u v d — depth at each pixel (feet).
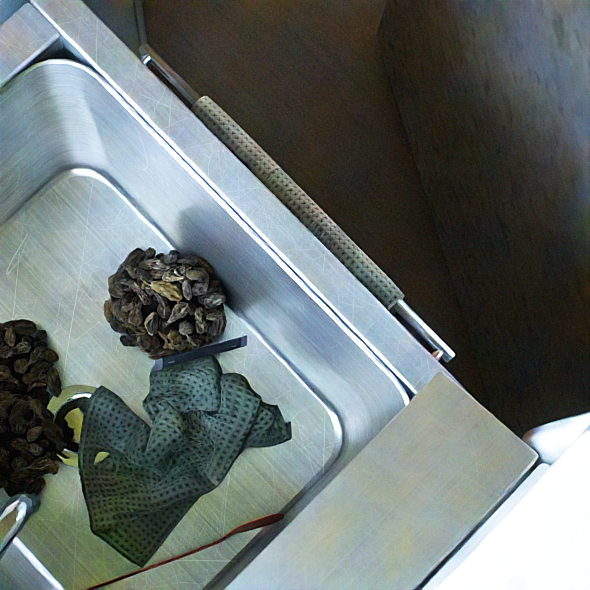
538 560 2.464
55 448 4.037
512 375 5.751
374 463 2.975
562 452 2.761
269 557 2.925
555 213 4.585
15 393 4.031
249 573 2.918
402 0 5.900
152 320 3.903
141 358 4.114
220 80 6.629
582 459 2.508
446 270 6.525
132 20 4.635
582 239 4.377
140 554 3.996
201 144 3.497
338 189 6.565
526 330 5.344
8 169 3.886
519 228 5.064
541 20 4.195
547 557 2.466
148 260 3.944
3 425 3.839
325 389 4.047
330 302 3.441
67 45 3.585
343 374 3.755
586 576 2.465
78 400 4.062
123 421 4.010
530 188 4.792
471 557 2.470
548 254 4.789
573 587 2.459
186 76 6.621
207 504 4.043
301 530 2.939
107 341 4.117
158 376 4.045
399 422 3.007
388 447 2.986
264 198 3.481
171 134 3.496
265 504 4.056
